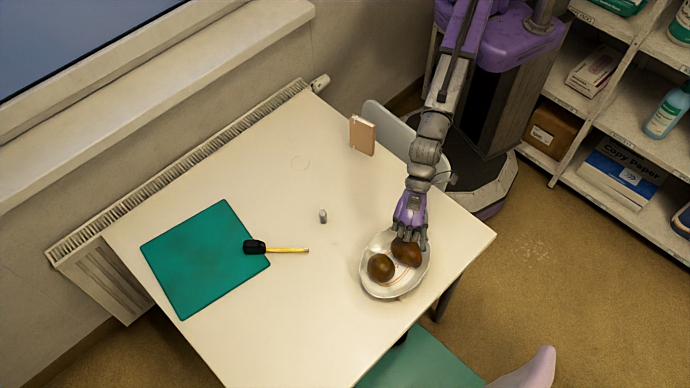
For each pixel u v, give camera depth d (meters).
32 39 1.241
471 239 1.411
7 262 1.437
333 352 1.247
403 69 2.456
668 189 2.228
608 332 2.012
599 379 1.916
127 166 1.543
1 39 1.190
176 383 1.922
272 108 1.816
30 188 1.293
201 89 1.569
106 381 1.929
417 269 1.353
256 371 1.225
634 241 2.226
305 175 1.532
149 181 1.598
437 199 1.482
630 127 1.929
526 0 1.566
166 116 1.532
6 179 1.291
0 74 1.237
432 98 1.256
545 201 2.341
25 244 1.444
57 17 1.252
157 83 1.468
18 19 1.190
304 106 1.682
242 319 1.294
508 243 2.227
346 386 1.204
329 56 1.949
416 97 2.696
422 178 1.230
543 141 2.291
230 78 1.631
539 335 2.008
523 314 2.054
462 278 2.140
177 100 1.471
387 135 1.616
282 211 1.465
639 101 2.000
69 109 1.417
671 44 1.623
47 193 1.390
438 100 1.244
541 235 2.246
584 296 2.093
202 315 1.301
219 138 1.709
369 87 2.323
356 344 1.257
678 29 1.588
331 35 1.877
